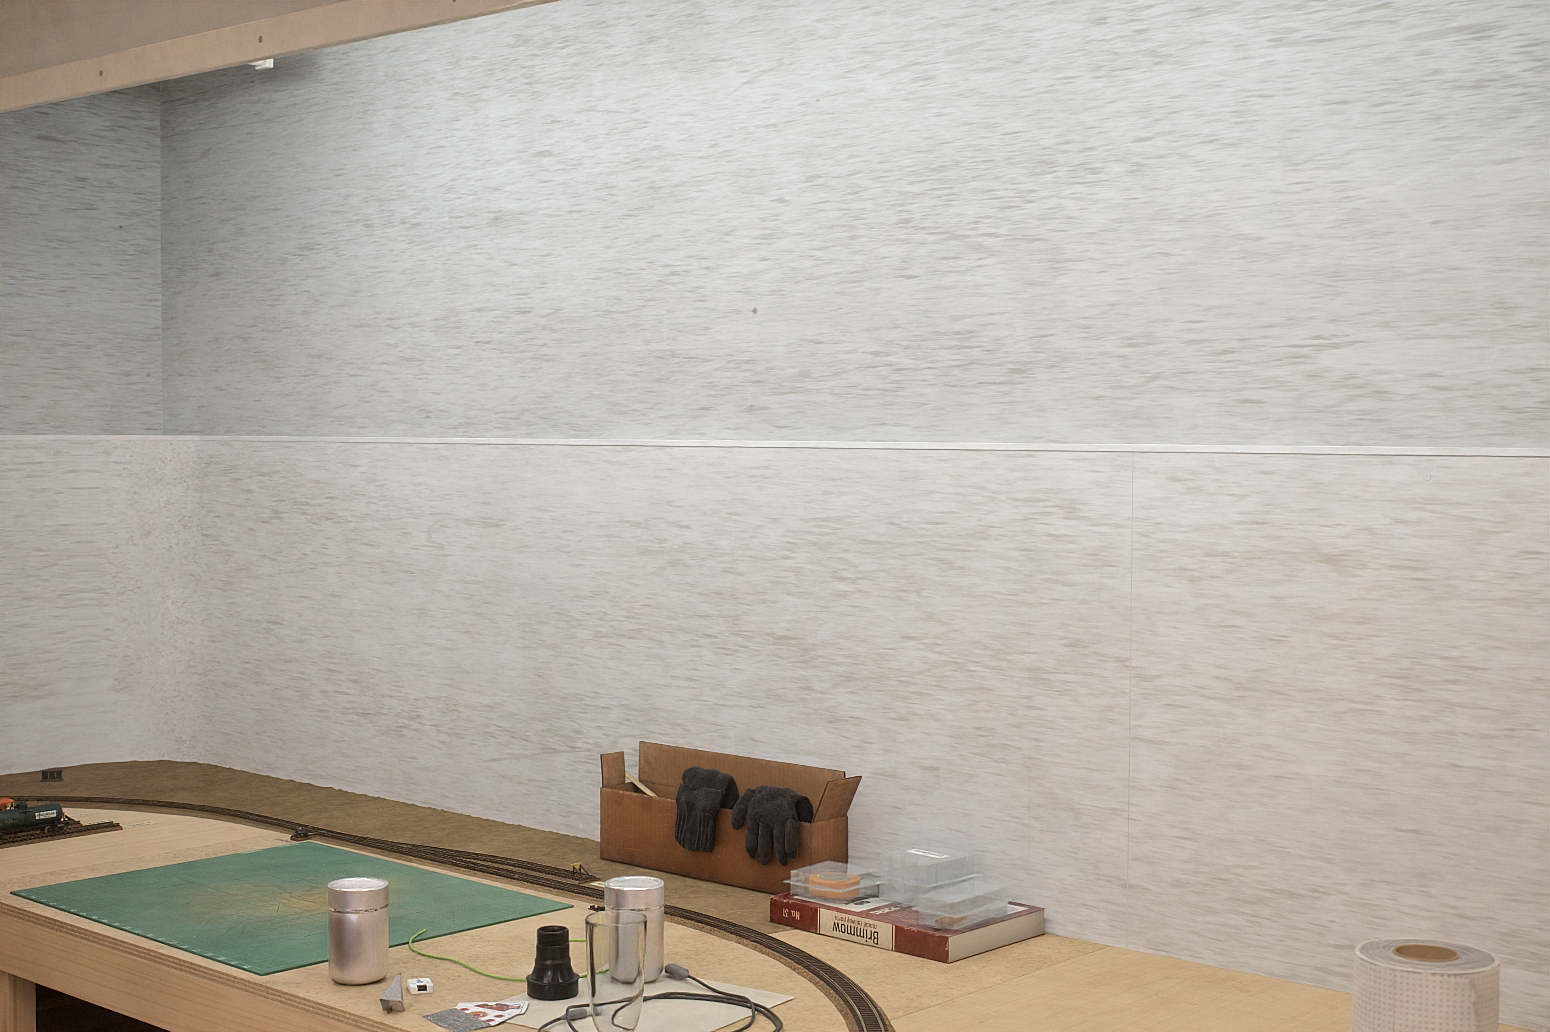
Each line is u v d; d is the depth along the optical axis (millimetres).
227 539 3545
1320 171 2194
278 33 2083
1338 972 2184
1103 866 2376
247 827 3052
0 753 3475
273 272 3469
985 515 2473
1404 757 2127
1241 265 2260
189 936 2384
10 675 3484
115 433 3641
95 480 3585
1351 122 2169
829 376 2659
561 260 2992
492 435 3105
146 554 3619
